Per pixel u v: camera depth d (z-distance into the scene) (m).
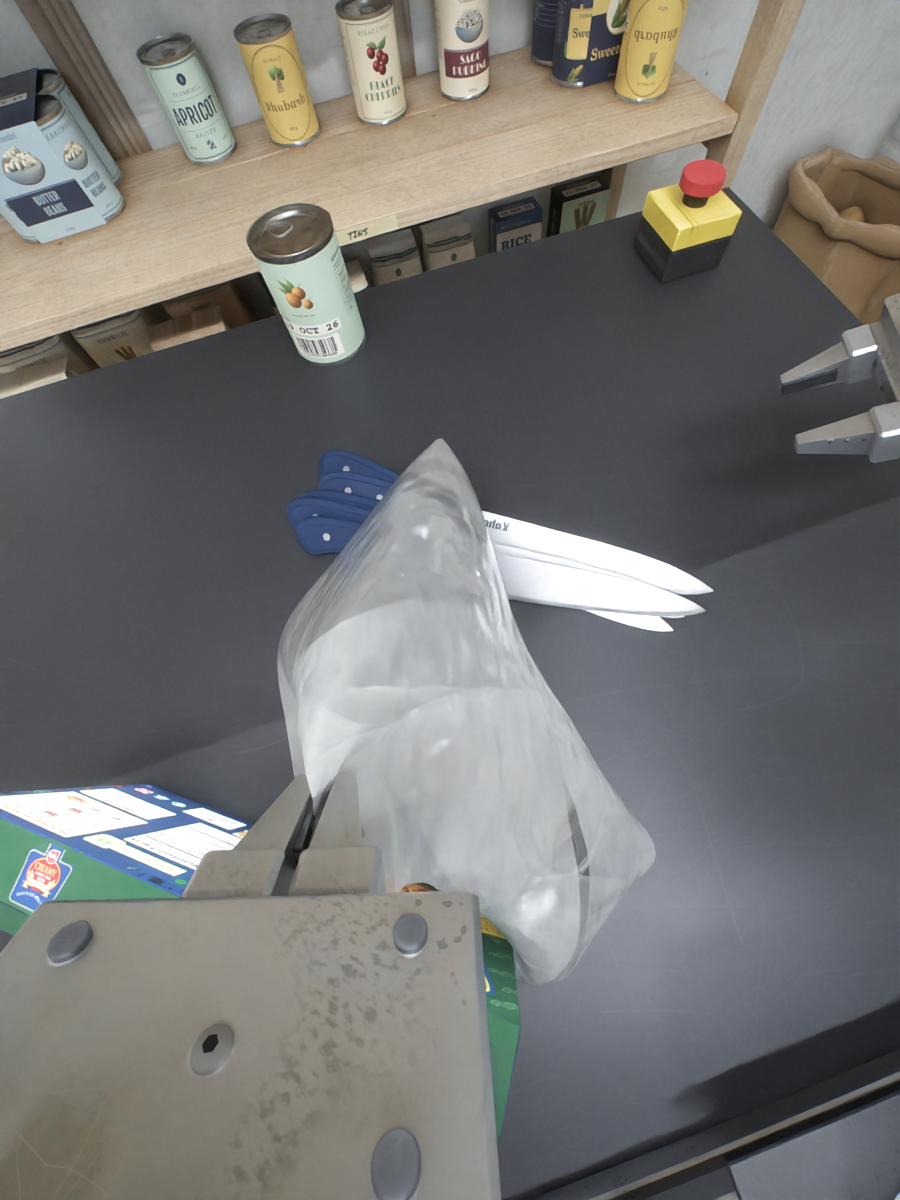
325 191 0.604
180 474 0.430
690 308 0.462
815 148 1.033
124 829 0.232
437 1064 0.061
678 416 0.413
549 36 0.656
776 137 0.982
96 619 0.379
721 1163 0.223
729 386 0.421
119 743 0.340
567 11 0.593
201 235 0.588
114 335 0.771
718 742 0.310
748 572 0.353
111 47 0.586
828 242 1.003
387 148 0.632
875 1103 0.206
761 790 0.298
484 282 0.498
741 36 0.799
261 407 0.454
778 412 0.407
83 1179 0.051
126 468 0.437
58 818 0.219
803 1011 0.255
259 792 0.320
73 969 0.072
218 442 0.441
